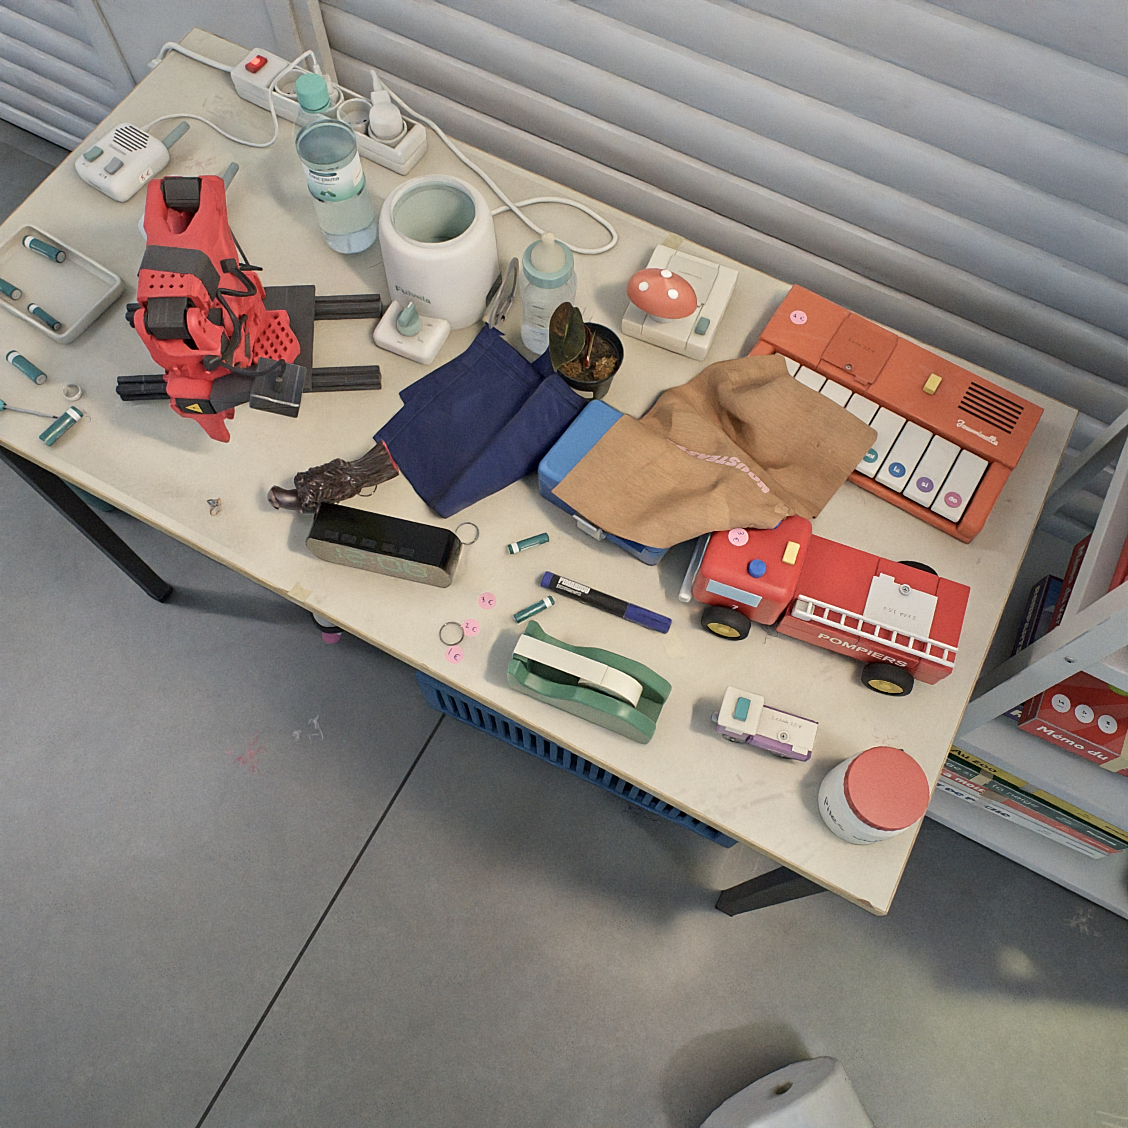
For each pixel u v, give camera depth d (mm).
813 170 1199
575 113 1318
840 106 1115
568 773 1649
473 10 1253
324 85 947
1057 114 995
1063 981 1544
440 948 1539
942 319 1303
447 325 1075
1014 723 1250
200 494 1013
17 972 1511
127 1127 1436
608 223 1154
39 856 1576
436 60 1355
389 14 1323
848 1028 1511
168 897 1558
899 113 1078
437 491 1012
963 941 1563
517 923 1556
